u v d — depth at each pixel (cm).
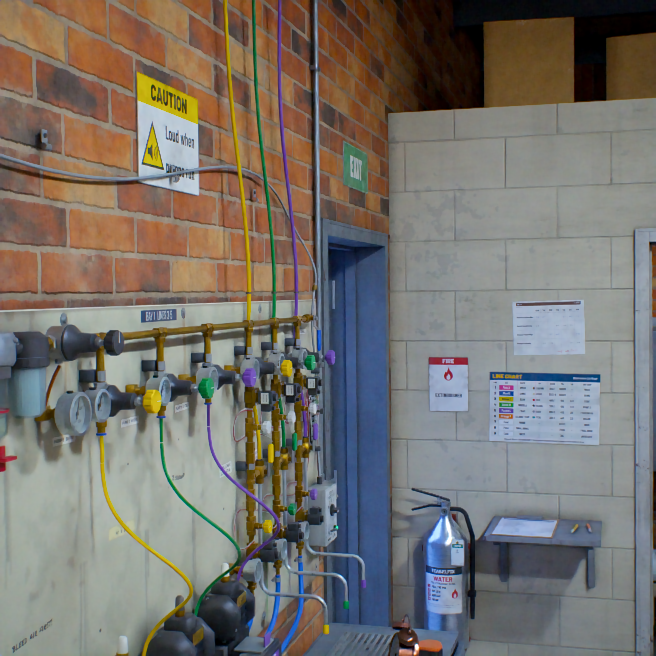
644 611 401.2
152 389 179.1
